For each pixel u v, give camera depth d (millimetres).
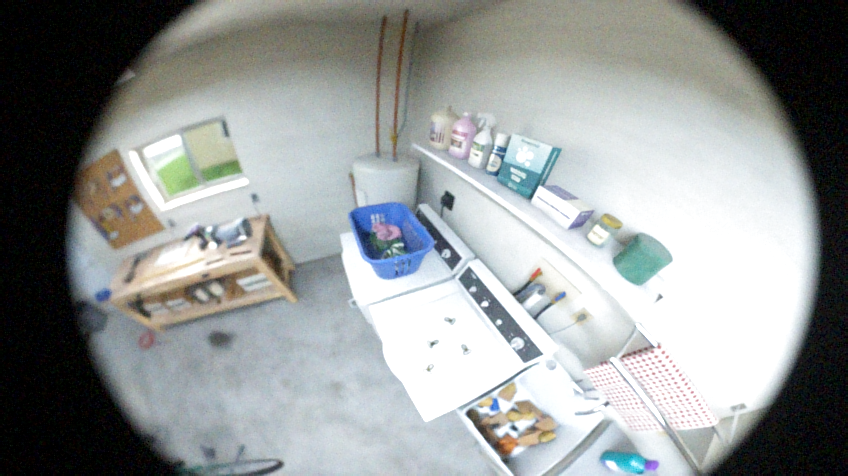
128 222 581
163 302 929
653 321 473
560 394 765
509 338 900
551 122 616
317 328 1605
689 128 251
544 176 609
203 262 973
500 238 1104
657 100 286
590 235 498
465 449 976
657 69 228
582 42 342
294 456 675
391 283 1124
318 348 1463
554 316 896
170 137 607
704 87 151
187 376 777
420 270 1230
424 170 1680
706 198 280
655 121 324
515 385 975
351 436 948
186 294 1117
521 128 741
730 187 210
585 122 510
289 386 1135
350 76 1049
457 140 876
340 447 853
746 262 197
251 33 426
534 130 694
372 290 1068
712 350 265
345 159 1569
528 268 979
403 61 1106
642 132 373
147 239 814
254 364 1173
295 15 421
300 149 1304
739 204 198
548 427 748
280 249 1761
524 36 481
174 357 829
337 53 860
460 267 1199
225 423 649
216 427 575
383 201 1470
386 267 993
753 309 166
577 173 616
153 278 702
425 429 1091
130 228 617
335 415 1056
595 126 489
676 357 379
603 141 490
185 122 594
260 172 1247
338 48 831
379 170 1268
